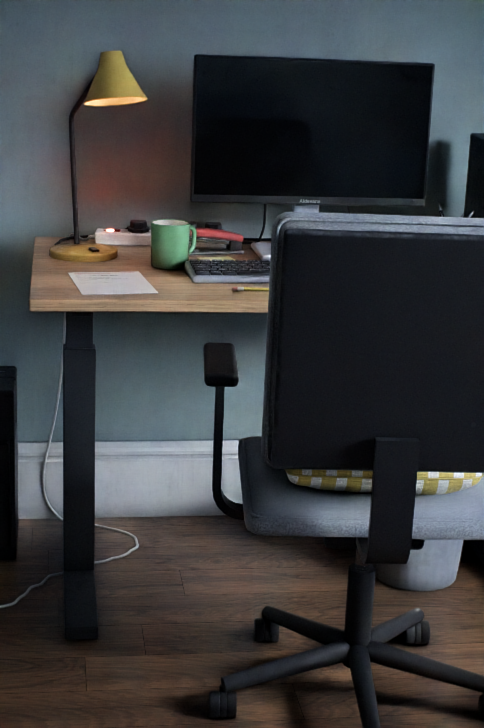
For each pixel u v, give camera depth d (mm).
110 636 2666
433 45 3107
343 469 2074
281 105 2824
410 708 2432
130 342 3198
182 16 3003
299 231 1931
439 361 2011
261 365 3264
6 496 2963
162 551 3097
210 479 3304
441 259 1952
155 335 3202
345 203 2905
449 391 2030
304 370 2008
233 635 2693
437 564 2912
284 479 2287
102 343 3188
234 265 2648
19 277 3113
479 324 1992
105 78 2572
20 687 2450
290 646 2655
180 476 3290
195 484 3302
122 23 2987
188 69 3038
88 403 2772
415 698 2469
